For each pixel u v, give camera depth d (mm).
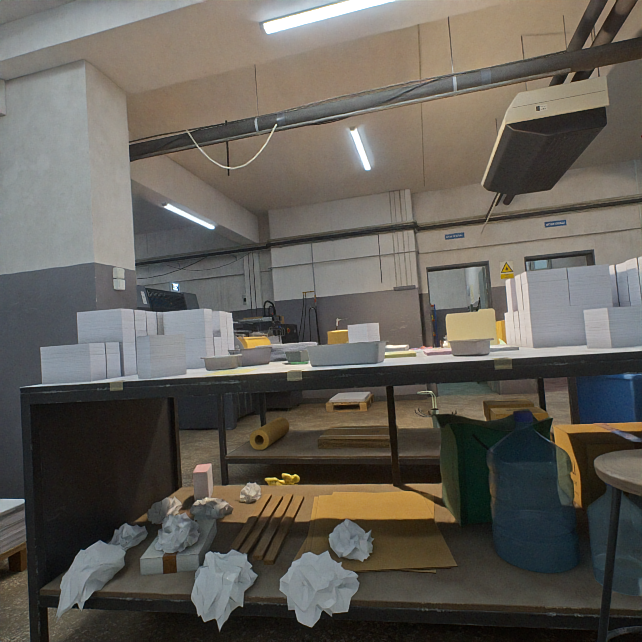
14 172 3019
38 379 2925
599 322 1367
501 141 3571
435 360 1366
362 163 5598
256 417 6064
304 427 5130
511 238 6556
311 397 7030
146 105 3928
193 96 3840
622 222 6188
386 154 5372
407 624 1535
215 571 1375
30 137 2991
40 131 2970
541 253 6446
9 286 3007
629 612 1163
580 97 3159
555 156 3623
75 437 1730
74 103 2903
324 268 7025
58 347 1577
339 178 6068
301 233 7138
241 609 1347
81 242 2862
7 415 2984
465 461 1746
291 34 2802
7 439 2980
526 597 1246
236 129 3292
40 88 2979
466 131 4901
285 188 6311
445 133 4913
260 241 7588
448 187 6782
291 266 7169
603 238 6244
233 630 1569
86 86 2889
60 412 1664
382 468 3344
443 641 1438
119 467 1982
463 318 2949
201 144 3364
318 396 7000
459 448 1741
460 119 4610
